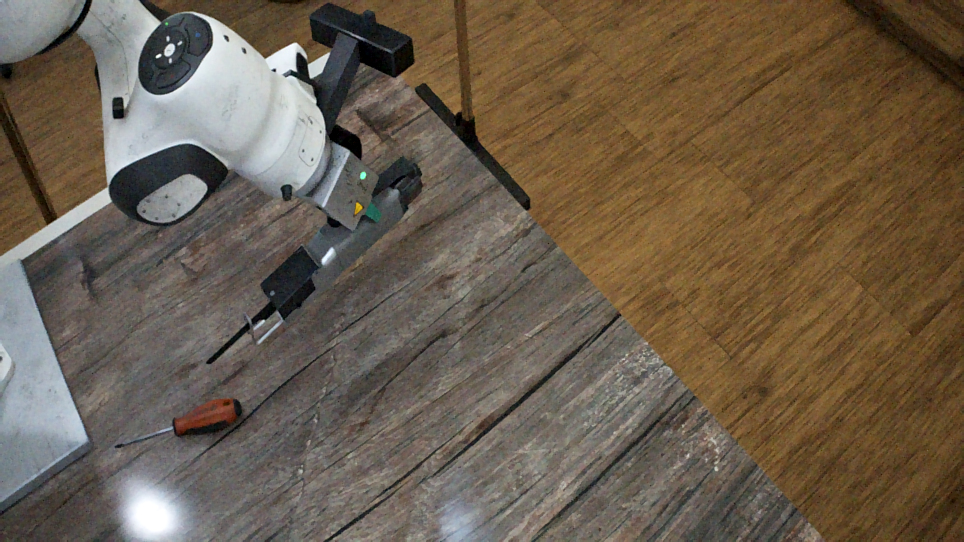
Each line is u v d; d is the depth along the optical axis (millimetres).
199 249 1111
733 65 2390
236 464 936
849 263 1988
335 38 911
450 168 1163
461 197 1133
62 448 937
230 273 1086
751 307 1937
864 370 1826
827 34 2451
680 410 943
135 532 895
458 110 2345
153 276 1091
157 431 948
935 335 1861
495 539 874
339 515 898
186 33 732
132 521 902
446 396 971
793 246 2026
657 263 2022
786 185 2133
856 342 1867
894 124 2234
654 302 1962
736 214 2090
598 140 2253
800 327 1899
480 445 935
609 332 1005
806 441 1743
